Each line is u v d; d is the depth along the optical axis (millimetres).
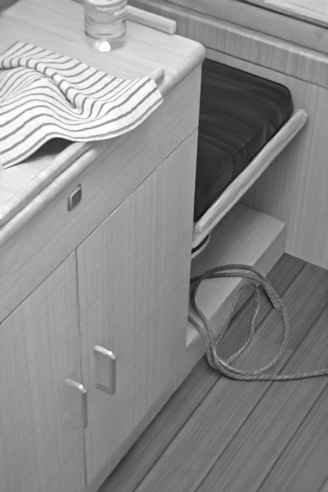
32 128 1457
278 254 2570
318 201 2455
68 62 1644
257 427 2220
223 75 2290
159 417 2232
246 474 2134
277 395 2283
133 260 1786
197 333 2271
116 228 1682
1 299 1450
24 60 1585
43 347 1615
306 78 2268
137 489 2102
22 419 1645
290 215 2526
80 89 1585
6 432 1614
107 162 1570
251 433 2208
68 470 1883
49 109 1478
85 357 1764
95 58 1663
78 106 1551
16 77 1567
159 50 1684
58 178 1452
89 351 1769
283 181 2475
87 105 1539
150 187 1736
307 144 2375
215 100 2212
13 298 1478
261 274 2431
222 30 2309
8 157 1465
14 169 1461
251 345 2384
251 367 2337
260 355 2363
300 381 2312
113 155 1579
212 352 2271
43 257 1509
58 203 1488
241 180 2100
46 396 1689
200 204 2024
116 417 1989
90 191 1558
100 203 1601
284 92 2260
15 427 1635
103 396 1895
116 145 1575
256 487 2112
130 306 1849
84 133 1484
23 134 1462
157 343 2031
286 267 2569
